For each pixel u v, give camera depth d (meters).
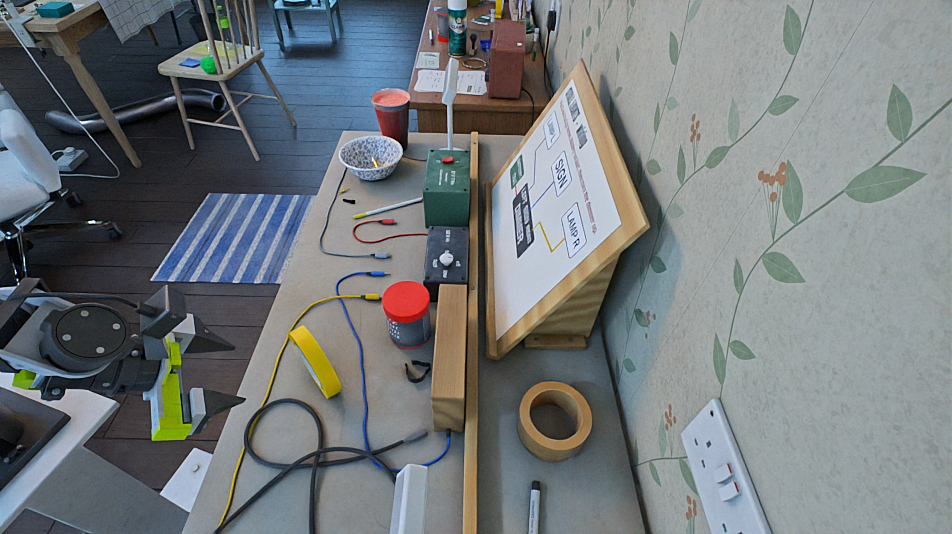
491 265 0.862
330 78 3.177
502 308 0.766
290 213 2.145
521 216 0.828
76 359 0.407
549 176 0.781
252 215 2.128
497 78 1.253
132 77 3.114
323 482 0.606
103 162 2.403
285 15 3.744
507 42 1.227
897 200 0.255
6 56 3.310
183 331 0.571
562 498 0.600
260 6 4.200
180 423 0.489
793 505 0.331
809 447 0.317
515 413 0.682
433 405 0.594
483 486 0.608
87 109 2.791
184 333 0.571
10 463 0.612
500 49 1.197
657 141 0.590
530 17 1.704
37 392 0.701
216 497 0.589
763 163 0.375
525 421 0.624
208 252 1.951
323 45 3.587
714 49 0.454
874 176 0.270
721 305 0.433
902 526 0.247
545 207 0.753
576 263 0.611
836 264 0.297
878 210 0.267
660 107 0.583
